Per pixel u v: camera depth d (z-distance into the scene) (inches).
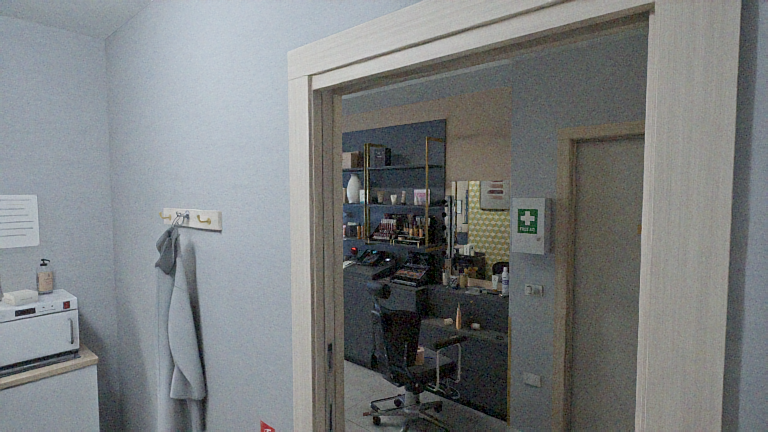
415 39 39.51
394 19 41.08
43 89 93.56
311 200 51.55
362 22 44.69
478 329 131.05
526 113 108.79
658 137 27.05
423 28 38.85
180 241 78.22
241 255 63.69
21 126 90.93
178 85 75.63
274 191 57.07
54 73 94.95
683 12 25.88
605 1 29.20
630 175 96.33
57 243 96.50
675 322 26.91
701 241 25.82
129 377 101.60
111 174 103.49
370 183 177.91
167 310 71.42
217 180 67.61
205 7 67.57
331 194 53.63
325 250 53.19
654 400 27.89
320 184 52.16
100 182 102.56
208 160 69.34
